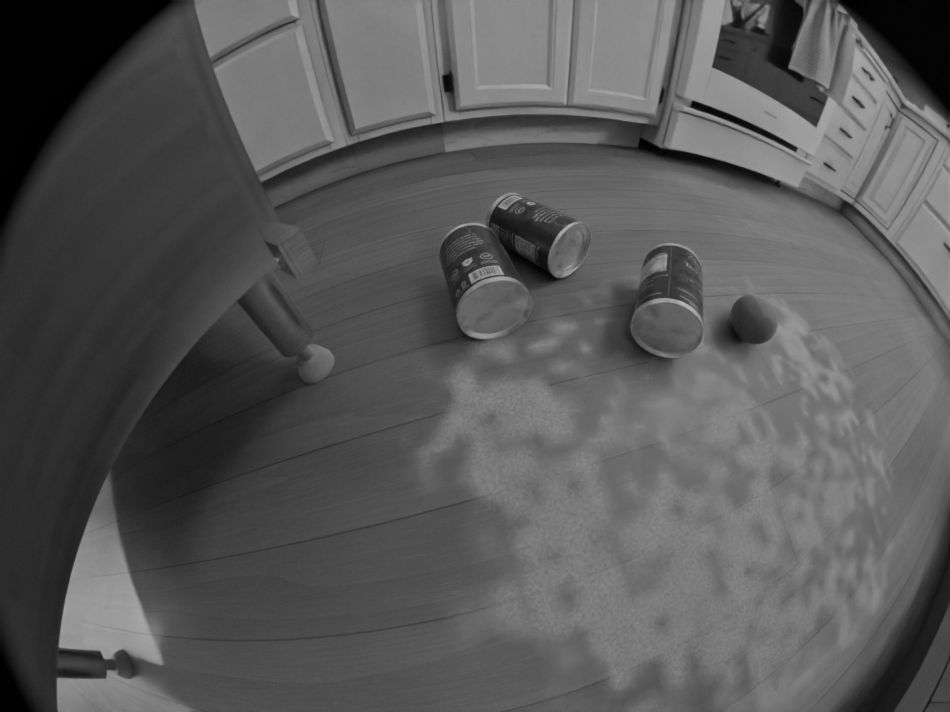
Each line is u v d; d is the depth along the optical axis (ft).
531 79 1.312
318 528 0.757
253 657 0.587
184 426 0.909
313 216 1.560
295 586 0.688
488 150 1.924
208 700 0.489
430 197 1.509
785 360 0.984
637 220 1.376
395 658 0.625
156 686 0.447
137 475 0.813
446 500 0.791
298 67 0.751
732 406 0.892
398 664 0.618
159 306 0.278
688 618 0.644
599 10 0.736
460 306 0.831
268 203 0.429
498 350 0.981
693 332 0.826
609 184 1.595
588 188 1.545
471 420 0.883
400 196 1.550
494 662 0.625
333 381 0.955
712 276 1.186
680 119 1.538
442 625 0.663
